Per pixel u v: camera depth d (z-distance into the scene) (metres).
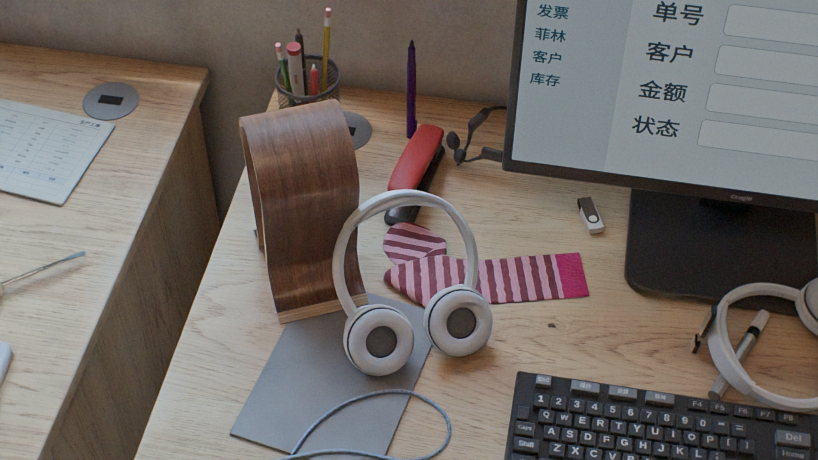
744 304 1.379
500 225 1.471
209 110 1.727
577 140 1.326
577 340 1.356
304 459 1.253
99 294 1.396
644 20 1.205
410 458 1.254
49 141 1.557
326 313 1.373
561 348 1.349
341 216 1.309
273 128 1.255
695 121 1.279
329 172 1.251
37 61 1.670
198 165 1.711
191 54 1.653
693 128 1.286
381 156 1.549
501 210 1.487
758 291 1.361
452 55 1.570
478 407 1.296
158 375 1.658
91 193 1.503
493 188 1.512
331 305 1.375
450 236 1.459
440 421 1.284
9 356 1.323
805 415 1.274
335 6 1.545
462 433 1.275
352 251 1.382
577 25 1.224
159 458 1.252
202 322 1.370
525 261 1.429
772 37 1.192
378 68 1.610
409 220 1.465
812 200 1.325
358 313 1.295
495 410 1.294
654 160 1.326
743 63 1.219
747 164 1.306
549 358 1.340
